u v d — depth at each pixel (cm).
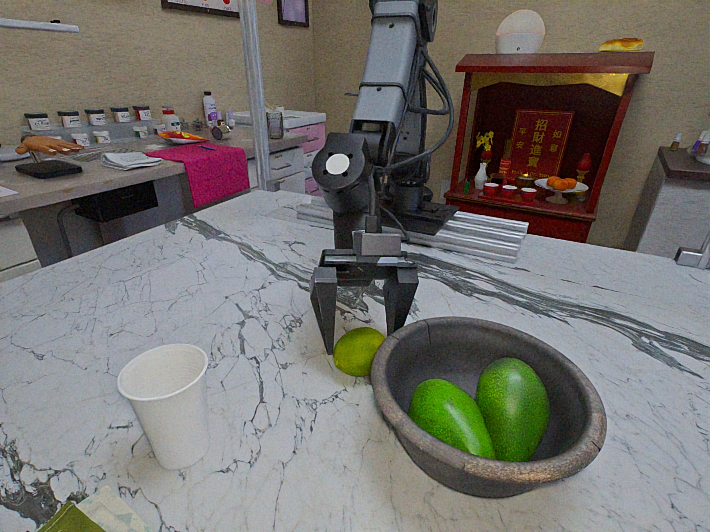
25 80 138.0
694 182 152.0
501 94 214.2
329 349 47.1
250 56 100.2
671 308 62.8
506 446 35.0
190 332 55.6
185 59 184.9
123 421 42.1
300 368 49.3
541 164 212.0
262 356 51.3
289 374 48.4
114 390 46.0
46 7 138.6
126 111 167.9
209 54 194.9
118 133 158.2
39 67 140.4
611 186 207.3
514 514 34.1
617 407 44.7
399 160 81.1
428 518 33.6
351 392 45.9
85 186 104.5
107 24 154.9
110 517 32.3
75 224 146.1
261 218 95.6
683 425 42.8
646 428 42.3
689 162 161.3
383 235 40.0
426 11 56.2
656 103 186.6
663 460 39.1
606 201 210.9
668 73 180.9
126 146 148.2
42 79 141.8
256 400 44.7
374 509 34.2
